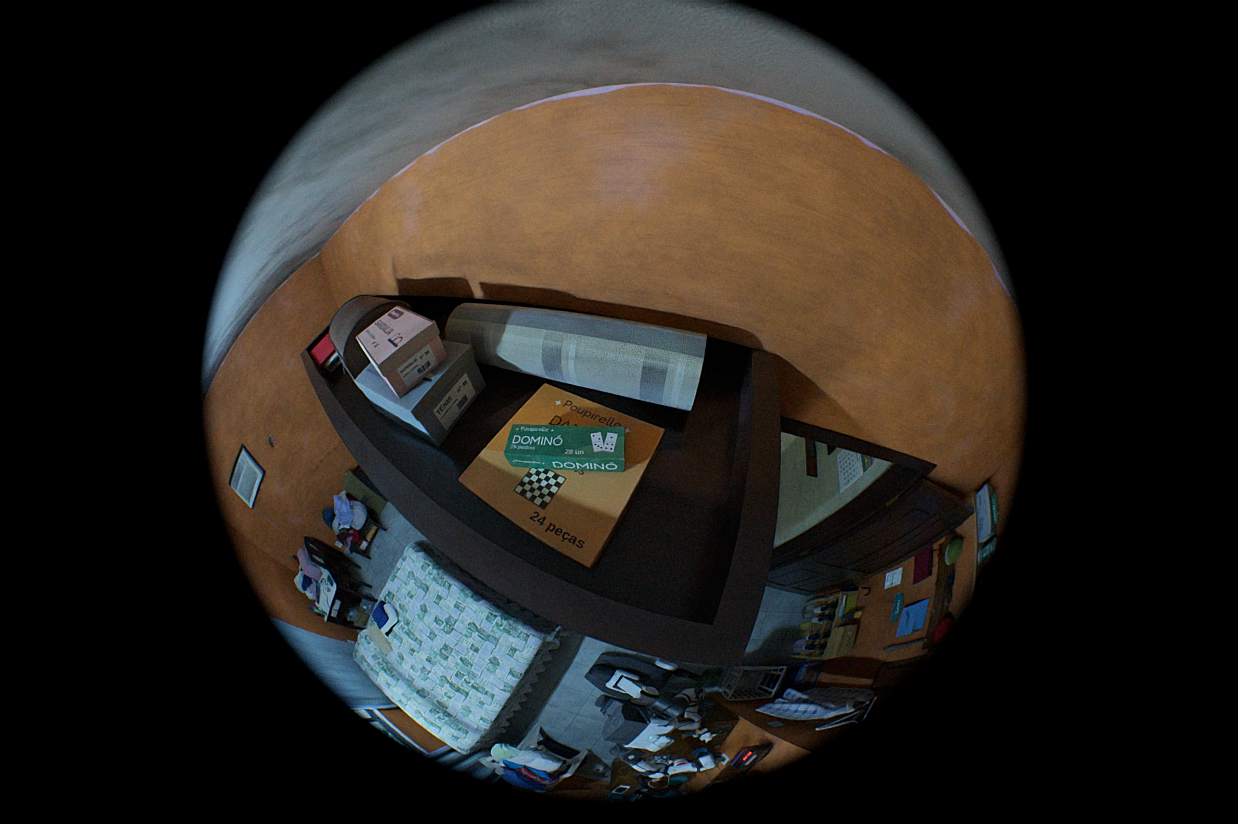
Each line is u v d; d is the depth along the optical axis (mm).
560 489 401
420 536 2218
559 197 483
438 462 468
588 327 501
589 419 499
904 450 509
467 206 553
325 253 1032
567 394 545
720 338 594
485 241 626
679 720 592
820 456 1653
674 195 410
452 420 527
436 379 462
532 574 265
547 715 935
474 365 567
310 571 741
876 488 800
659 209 442
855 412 543
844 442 610
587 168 417
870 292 347
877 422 520
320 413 1574
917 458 482
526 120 343
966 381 230
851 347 448
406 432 518
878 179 172
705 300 545
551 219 529
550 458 399
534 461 409
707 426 528
